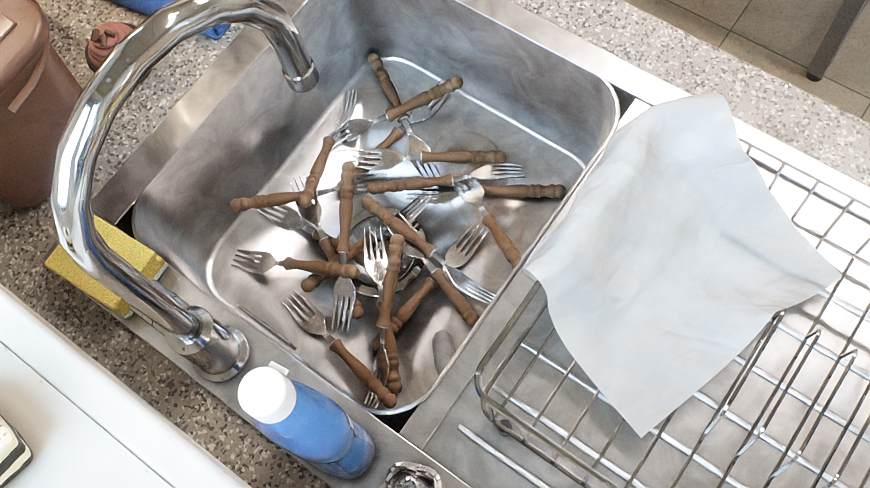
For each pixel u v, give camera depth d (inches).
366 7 40.02
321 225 40.39
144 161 34.86
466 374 30.26
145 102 36.11
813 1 75.16
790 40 73.99
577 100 36.38
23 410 23.29
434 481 27.88
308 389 24.67
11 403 23.41
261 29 22.84
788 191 31.57
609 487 24.52
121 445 22.63
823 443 28.21
